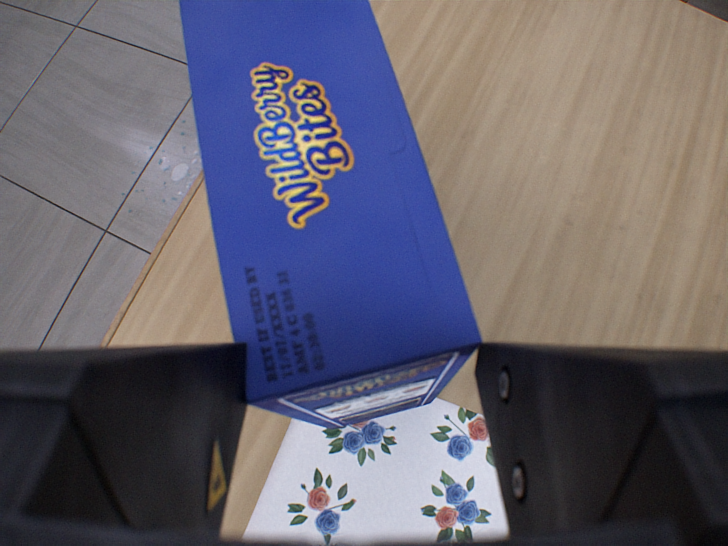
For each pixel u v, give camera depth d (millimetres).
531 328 341
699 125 379
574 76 392
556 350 89
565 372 81
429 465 319
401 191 151
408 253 146
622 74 392
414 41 405
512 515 108
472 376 333
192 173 1231
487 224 361
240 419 132
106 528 59
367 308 142
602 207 362
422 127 383
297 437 326
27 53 1364
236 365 129
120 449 64
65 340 1128
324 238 148
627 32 404
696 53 397
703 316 338
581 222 359
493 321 343
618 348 90
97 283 1163
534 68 395
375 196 151
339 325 141
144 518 70
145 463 72
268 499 316
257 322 142
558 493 82
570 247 355
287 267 146
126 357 67
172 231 369
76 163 1253
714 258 349
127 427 67
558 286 348
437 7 414
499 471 120
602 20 408
